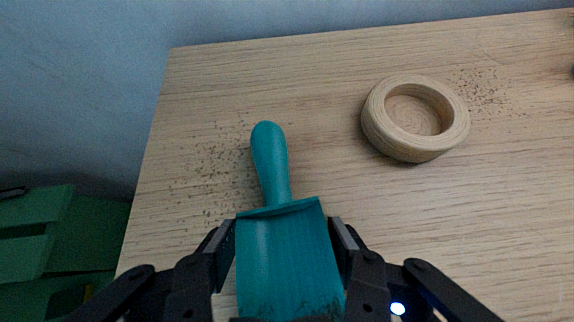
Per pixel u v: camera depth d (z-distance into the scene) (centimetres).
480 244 13.1
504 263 12.6
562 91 18.4
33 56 24.4
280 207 11.8
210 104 19.1
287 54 21.9
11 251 41.2
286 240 12.9
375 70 20.4
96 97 31.2
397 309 7.4
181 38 24.3
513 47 21.2
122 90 30.5
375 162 15.9
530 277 12.2
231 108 18.8
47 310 53.0
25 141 39.3
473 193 14.6
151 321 7.1
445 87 15.9
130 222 14.5
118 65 26.7
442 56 21.0
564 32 22.0
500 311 11.5
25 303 56.6
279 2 21.9
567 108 17.6
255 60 21.7
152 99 32.9
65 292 54.7
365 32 23.1
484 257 12.8
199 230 14.1
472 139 16.5
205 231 14.0
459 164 15.6
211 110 18.8
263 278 12.0
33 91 29.0
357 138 16.9
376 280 6.8
